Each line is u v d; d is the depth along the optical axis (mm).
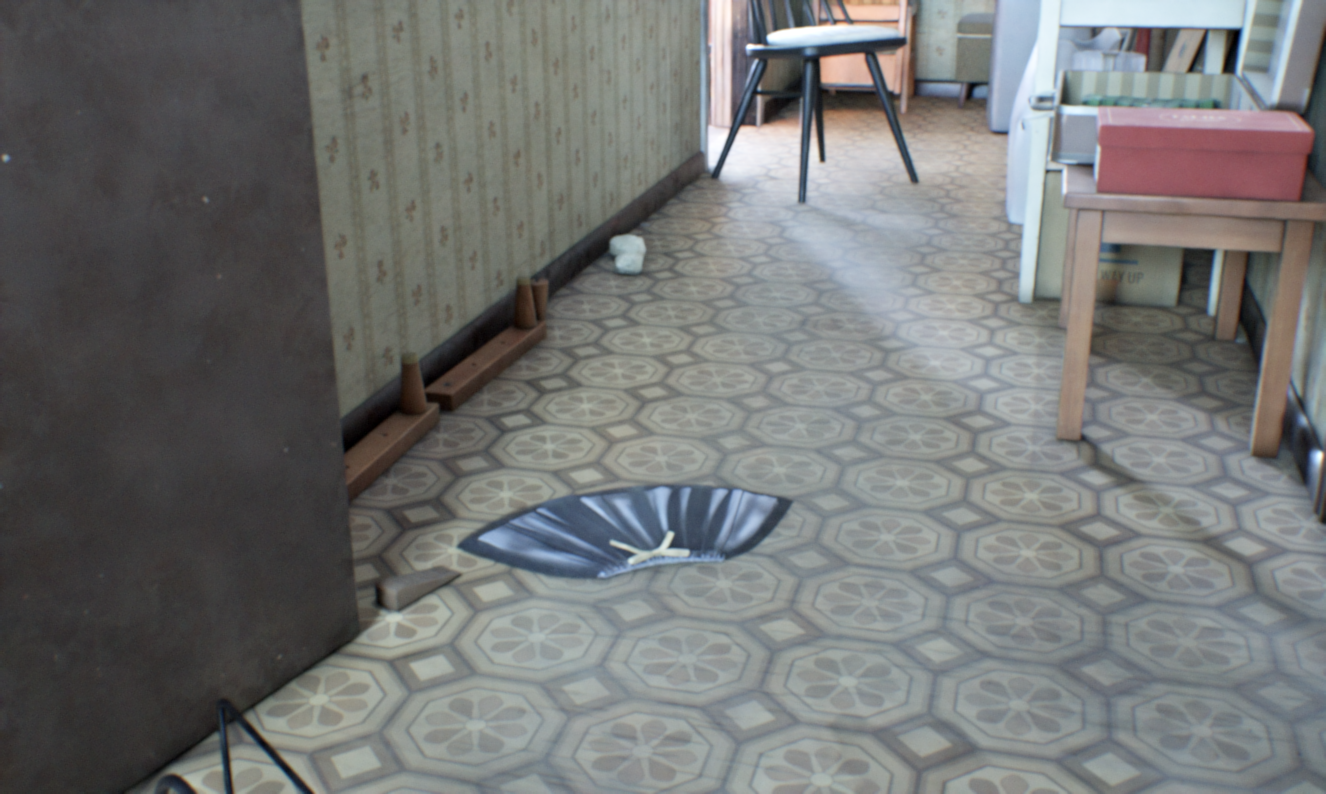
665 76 4059
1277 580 1885
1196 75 2759
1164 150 2146
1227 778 1473
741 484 2201
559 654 1722
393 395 2450
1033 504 2121
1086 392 2580
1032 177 3026
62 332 1295
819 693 1634
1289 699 1613
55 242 1273
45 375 1286
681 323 3006
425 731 1568
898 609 1820
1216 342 2850
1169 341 2859
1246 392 2572
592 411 2511
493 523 2075
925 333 2924
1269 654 1706
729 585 1886
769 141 5091
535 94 3043
